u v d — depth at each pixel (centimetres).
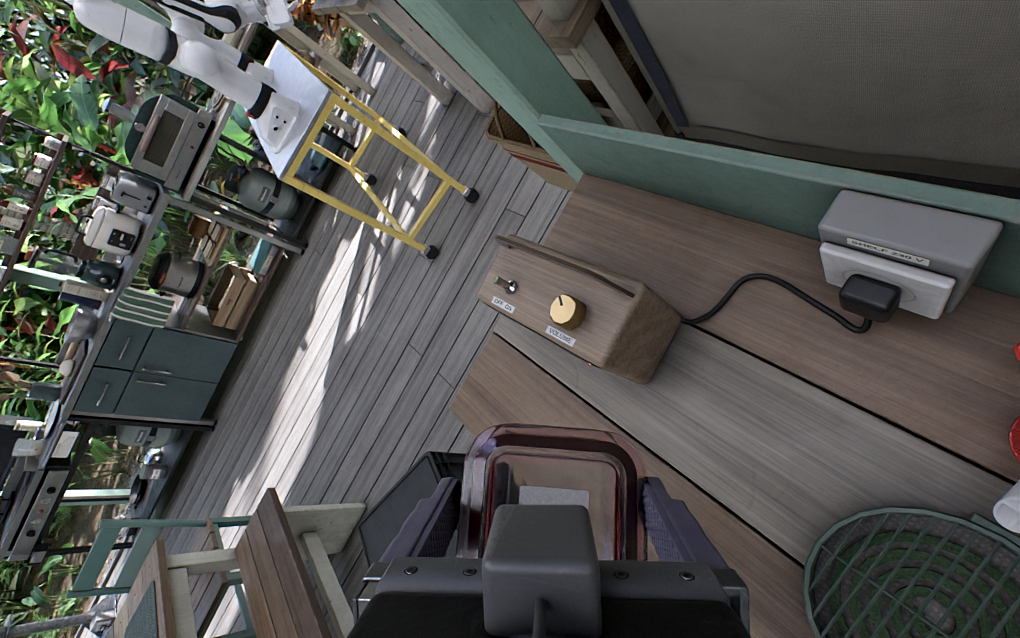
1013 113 51.3
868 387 40.1
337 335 267.5
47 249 249.9
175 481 367.9
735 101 76.1
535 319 49.7
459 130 244.5
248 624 212.4
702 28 64.9
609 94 89.4
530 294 51.1
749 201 45.6
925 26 46.5
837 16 50.7
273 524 171.9
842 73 57.4
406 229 251.2
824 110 65.3
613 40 117.4
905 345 39.3
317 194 176.8
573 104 74.6
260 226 303.1
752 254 49.4
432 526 20.5
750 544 42.4
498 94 71.4
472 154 231.8
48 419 299.6
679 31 68.1
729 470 45.2
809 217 41.8
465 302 203.8
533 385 63.2
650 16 68.2
